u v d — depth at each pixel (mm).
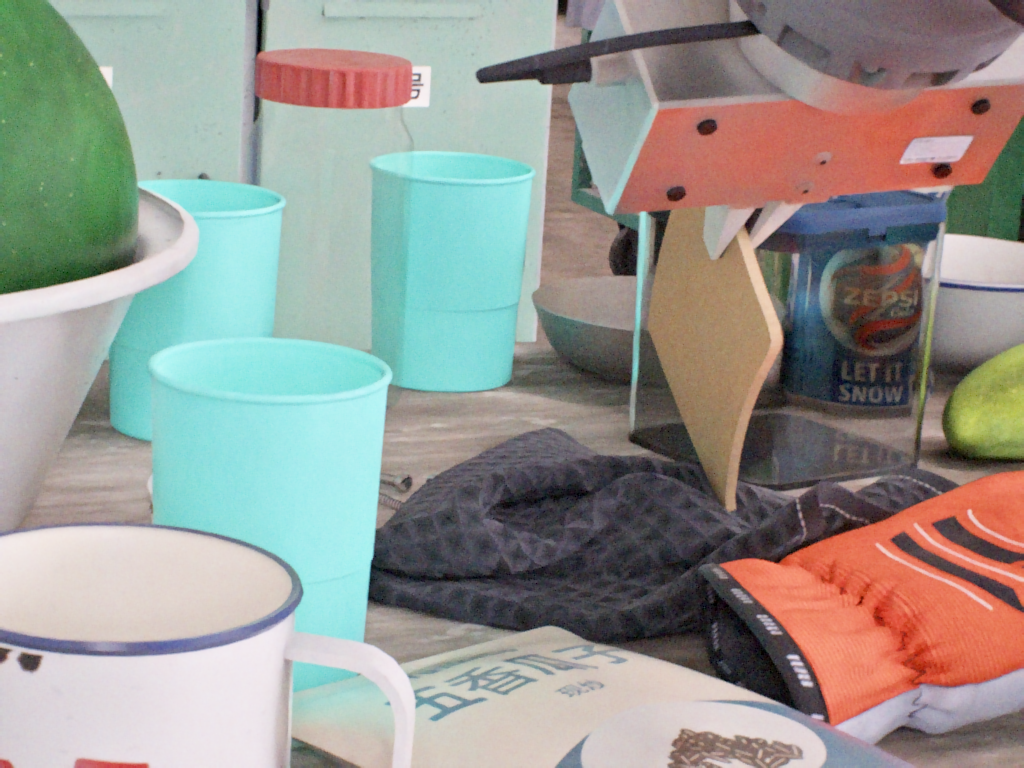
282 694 642
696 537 906
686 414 955
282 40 2183
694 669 855
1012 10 678
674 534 908
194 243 931
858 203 1069
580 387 1209
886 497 997
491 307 1180
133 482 1023
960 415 1107
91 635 694
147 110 2152
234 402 778
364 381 833
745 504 961
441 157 1225
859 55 714
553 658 773
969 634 790
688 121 758
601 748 700
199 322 1062
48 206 885
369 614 889
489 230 1167
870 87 730
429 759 707
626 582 909
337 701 749
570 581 916
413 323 1178
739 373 871
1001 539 828
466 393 1187
